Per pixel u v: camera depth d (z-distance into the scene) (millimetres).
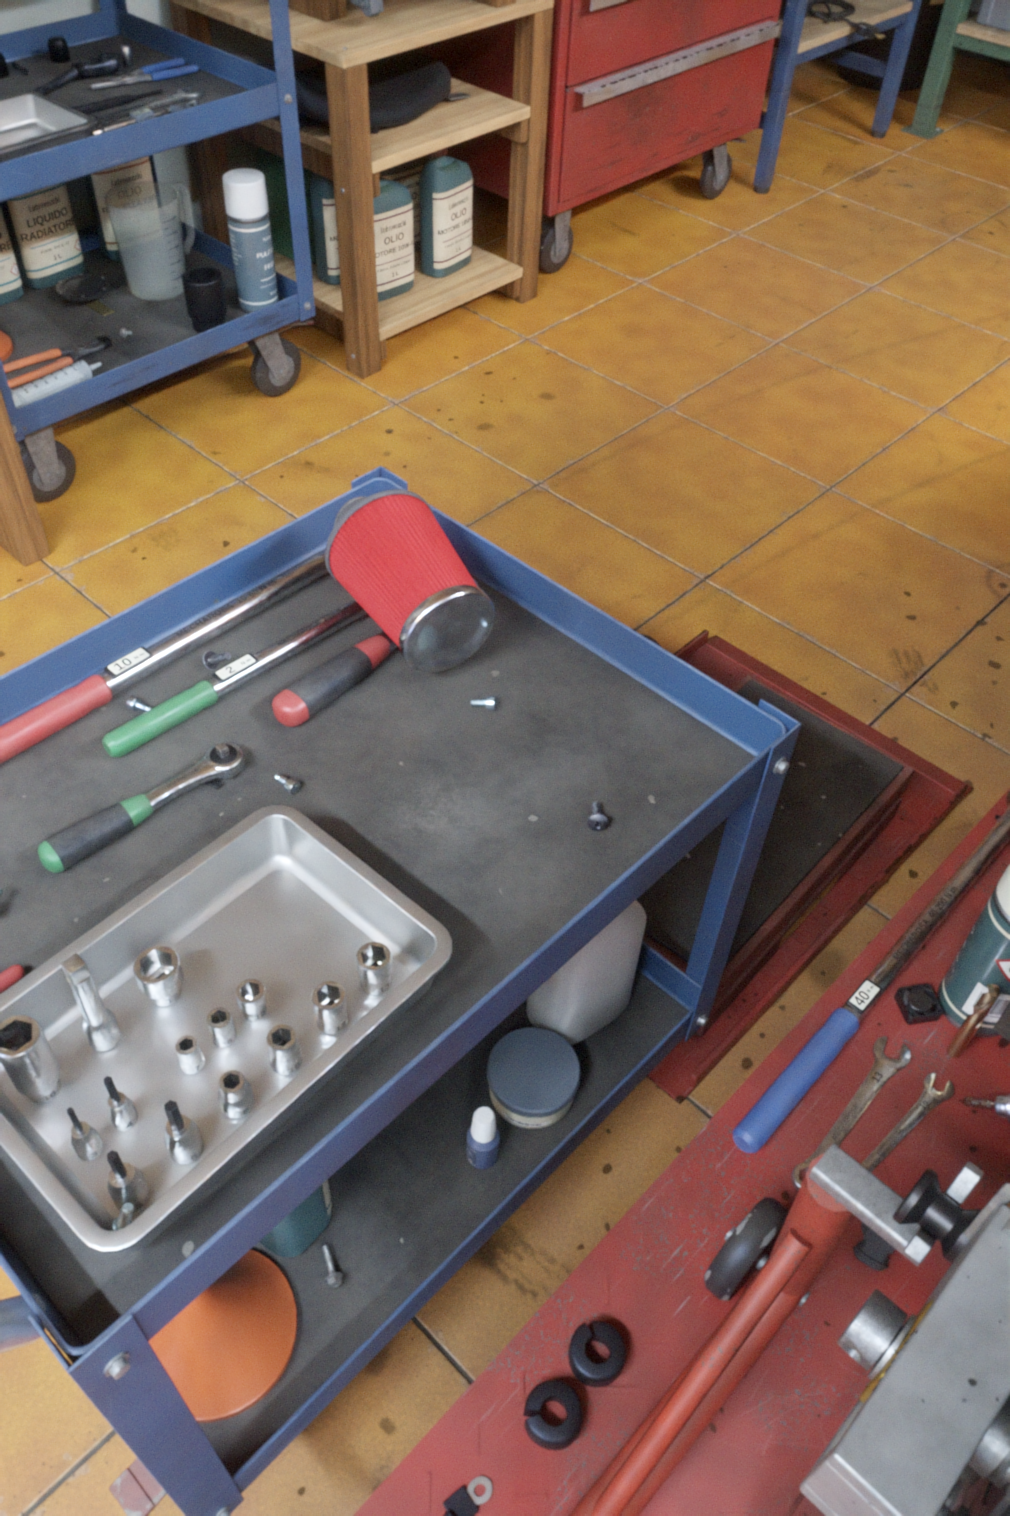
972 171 2816
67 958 642
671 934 1184
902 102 3126
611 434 1997
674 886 1224
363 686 850
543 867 742
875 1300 513
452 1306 1036
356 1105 631
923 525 1841
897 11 2697
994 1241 515
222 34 2057
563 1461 782
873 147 2905
